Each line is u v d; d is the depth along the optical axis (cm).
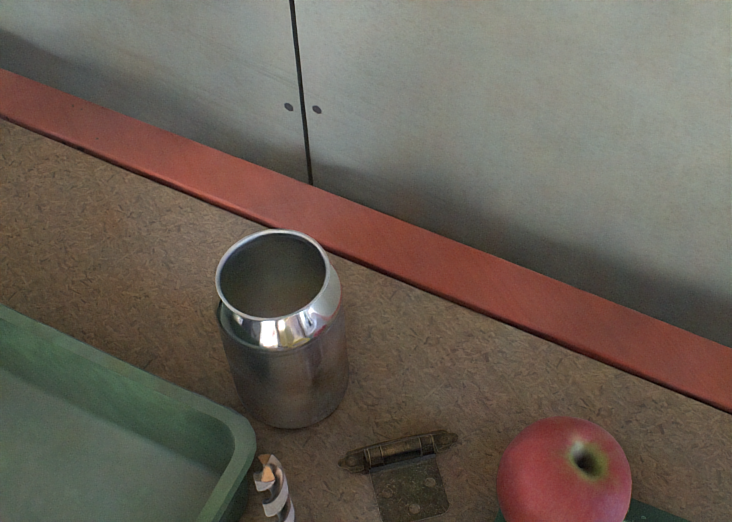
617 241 60.7
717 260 57.4
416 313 56.9
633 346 55.0
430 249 59.6
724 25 44.6
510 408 53.0
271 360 45.2
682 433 51.7
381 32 56.5
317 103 64.6
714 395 52.9
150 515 49.1
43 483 50.1
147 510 49.2
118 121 67.0
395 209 69.8
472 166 62.0
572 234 62.3
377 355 55.2
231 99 69.0
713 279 58.9
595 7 47.6
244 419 45.3
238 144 73.1
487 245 67.8
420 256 59.3
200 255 59.8
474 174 62.5
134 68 71.9
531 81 53.8
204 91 69.9
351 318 56.8
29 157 65.3
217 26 63.3
